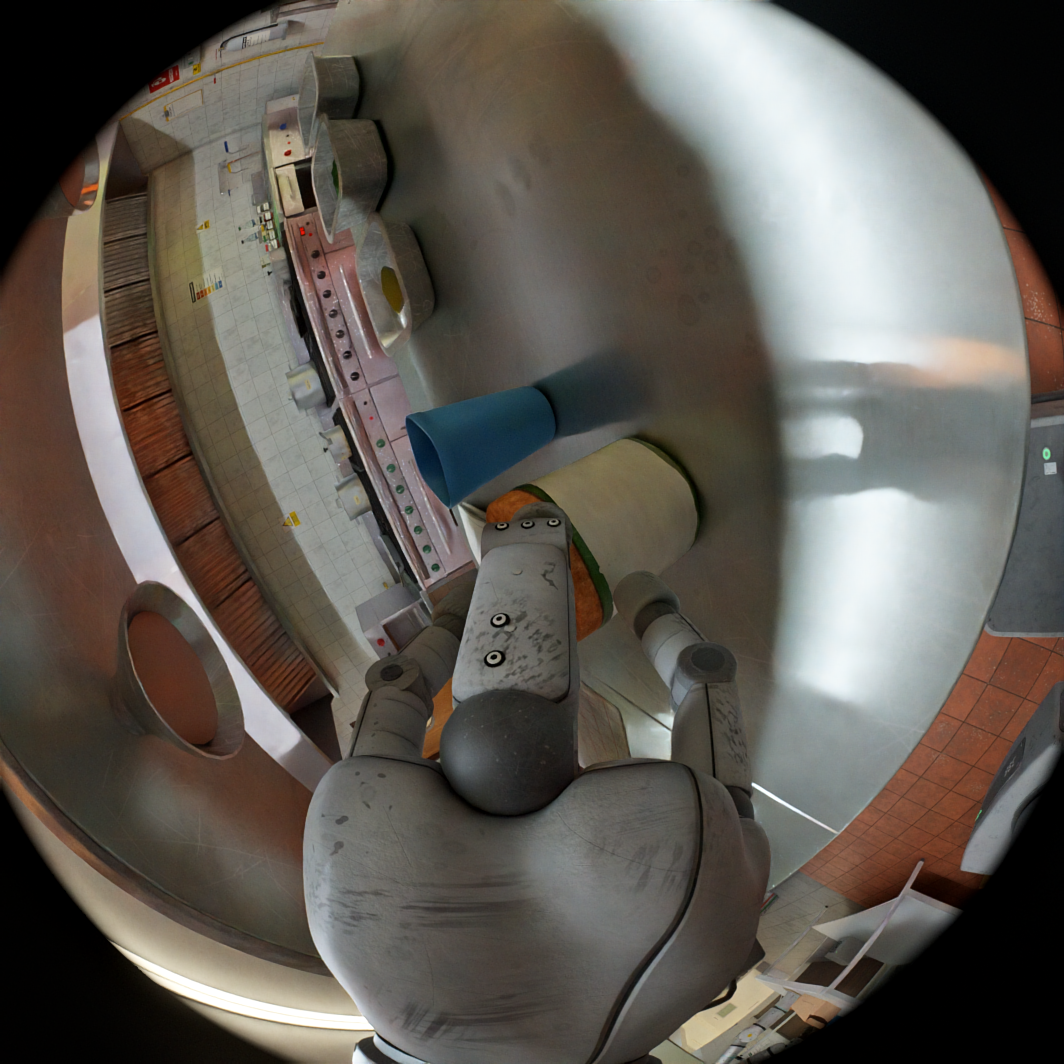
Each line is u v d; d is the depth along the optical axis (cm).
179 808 16.6
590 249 17.5
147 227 109.2
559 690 5.8
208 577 198.3
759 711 23.0
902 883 55.3
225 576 210.3
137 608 19.5
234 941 9.3
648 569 19.7
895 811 74.1
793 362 12.1
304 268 151.5
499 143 16.4
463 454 24.8
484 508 53.0
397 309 40.4
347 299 169.8
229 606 209.6
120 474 106.1
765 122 5.8
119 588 24.3
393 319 44.6
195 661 24.3
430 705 13.1
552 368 26.3
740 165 8.3
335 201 35.1
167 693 17.8
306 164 127.2
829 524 13.9
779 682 20.3
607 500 19.1
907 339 7.2
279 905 17.9
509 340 28.8
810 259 8.9
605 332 20.4
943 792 50.2
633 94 8.6
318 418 244.4
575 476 20.1
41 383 12.1
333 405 221.3
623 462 20.7
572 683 6.3
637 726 43.9
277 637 240.2
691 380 17.3
